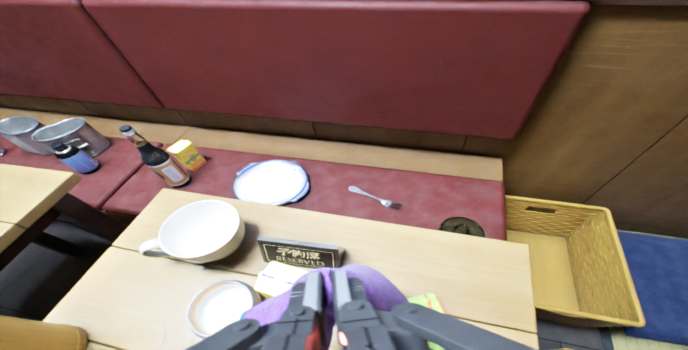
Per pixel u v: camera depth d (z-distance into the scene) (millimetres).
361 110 851
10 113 1324
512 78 670
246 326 110
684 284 973
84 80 998
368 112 852
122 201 893
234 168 956
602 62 647
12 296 1149
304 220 517
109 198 923
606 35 601
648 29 577
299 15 649
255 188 883
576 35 612
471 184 852
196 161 947
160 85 940
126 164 1001
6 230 545
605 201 1045
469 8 569
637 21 569
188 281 457
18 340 327
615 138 809
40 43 891
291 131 1078
